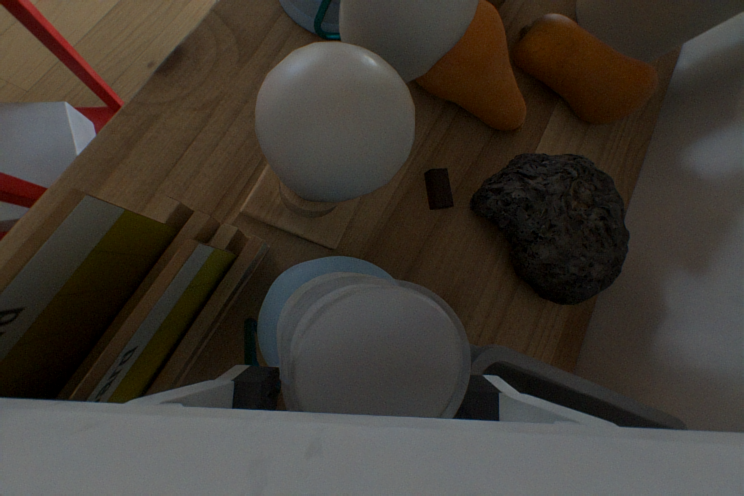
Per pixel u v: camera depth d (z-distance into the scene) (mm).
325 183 94
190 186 183
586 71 239
